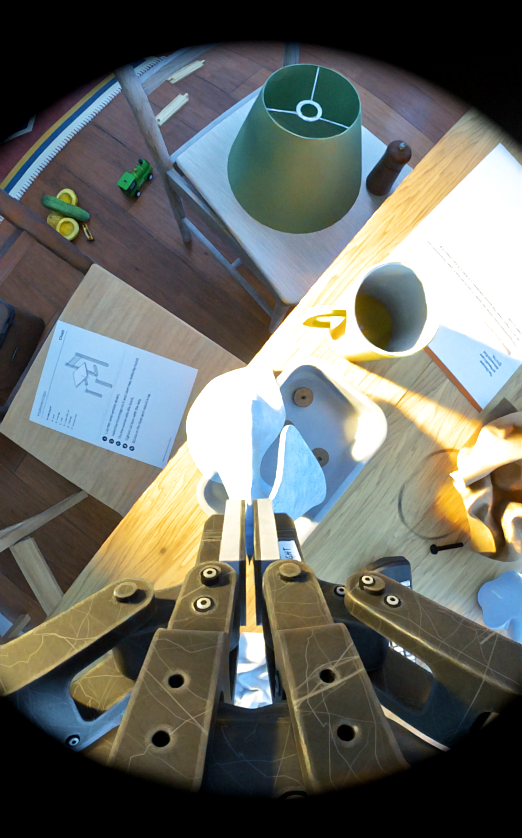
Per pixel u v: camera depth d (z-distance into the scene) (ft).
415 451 1.247
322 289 1.175
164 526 1.235
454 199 1.157
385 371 1.213
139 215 3.413
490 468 1.071
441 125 3.424
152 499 1.223
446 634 0.186
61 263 3.423
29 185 3.293
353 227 2.103
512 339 1.219
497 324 1.211
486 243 1.178
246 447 0.529
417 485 1.261
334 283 1.175
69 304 2.020
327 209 1.935
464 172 1.150
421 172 1.145
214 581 0.237
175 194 2.426
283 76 1.513
